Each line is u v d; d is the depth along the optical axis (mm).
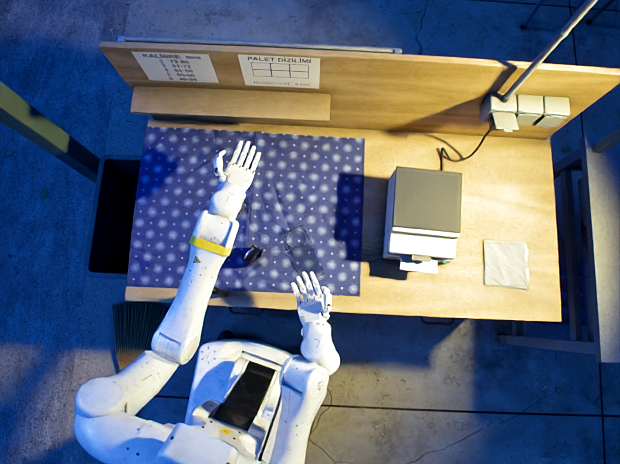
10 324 2135
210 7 2496
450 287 1398
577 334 1524
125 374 943
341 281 1397
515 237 1432
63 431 2044
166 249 1412
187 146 1482
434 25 2486
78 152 1812
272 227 1429
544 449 2047
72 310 2155
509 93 1165
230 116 1259
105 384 873
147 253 1409
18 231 2230
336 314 2164
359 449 2042
